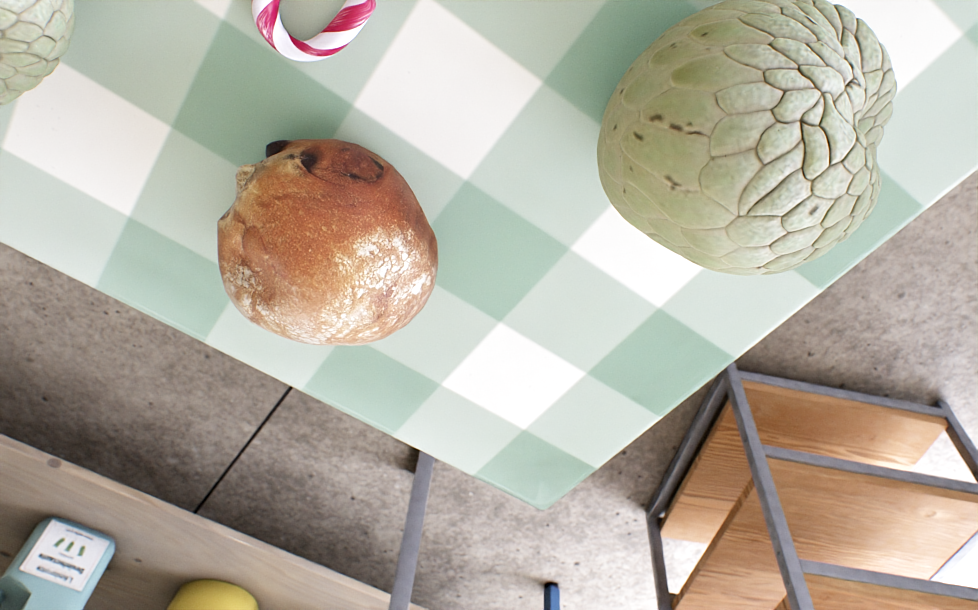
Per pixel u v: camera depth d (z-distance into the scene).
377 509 1.694
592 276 0.362
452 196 0.337
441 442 0.440
